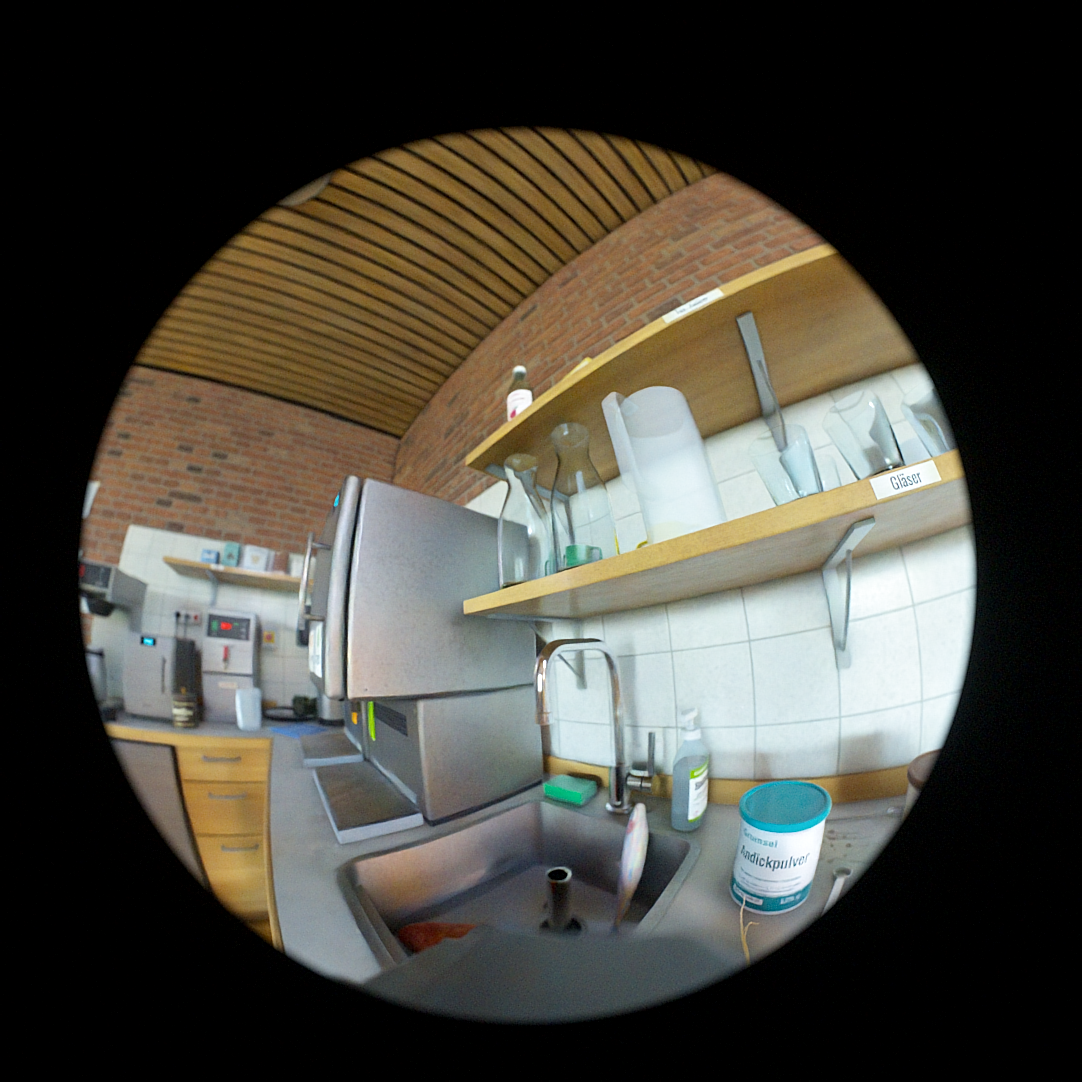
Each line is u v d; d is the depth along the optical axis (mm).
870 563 282
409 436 1965
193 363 878
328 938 125
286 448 1491
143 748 382
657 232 605
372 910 210
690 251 520
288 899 158
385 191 502
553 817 484
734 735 407
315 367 1342
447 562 570
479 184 553
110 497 611
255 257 545
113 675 464
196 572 936
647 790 413
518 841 465
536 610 514
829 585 329
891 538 209
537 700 374
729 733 414
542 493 719
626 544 631
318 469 1647
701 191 440
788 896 120
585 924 285
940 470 86
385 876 286
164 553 879
